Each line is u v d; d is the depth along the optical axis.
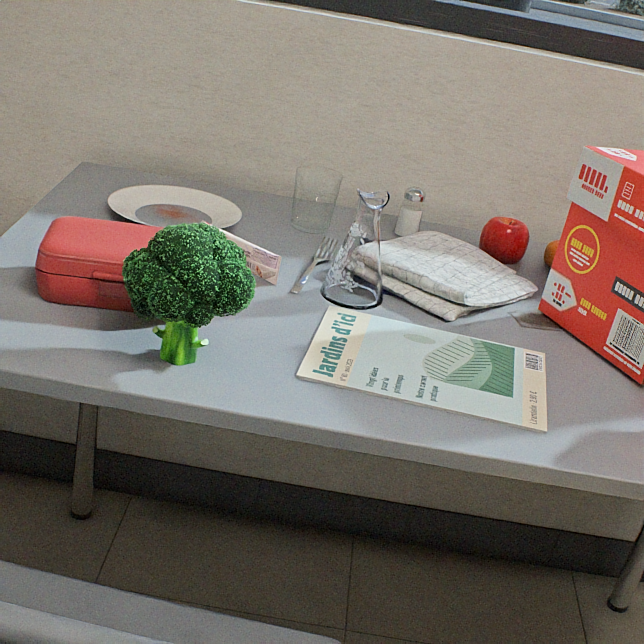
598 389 1.248
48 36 1.669
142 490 2.071
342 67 1.656
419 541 2.073
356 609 1.869
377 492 2.031
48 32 1.666
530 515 2.028
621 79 1.626
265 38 1.644
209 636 1.121
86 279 1.200
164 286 1.038
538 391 1.208
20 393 1.994
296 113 1.697
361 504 2.042
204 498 2.067
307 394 1.120
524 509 2.023
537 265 1.621
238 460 2.023
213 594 1.844
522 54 1.622
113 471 2.055
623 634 1.916
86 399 1.069
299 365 1.178
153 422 1.999
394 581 1.961
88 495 1.954
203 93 1.694
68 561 1.858
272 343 1.218
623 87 1.631
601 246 1.318
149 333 1.190
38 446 2.043
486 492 2.011
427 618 1.877
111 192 1.610
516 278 1.495
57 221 1.270
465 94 1.659
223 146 1.733
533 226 1.753
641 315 1.259
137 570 1.869
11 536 1.893
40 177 1.785
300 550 2.004
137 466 2.044
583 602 1.989
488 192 1.732
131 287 1.065
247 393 1.100
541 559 2.070
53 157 1.766
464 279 1.439
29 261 1.320
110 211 1.533
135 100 1.708
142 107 1.713
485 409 1.146
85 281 1.201
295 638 1.140
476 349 1.287
